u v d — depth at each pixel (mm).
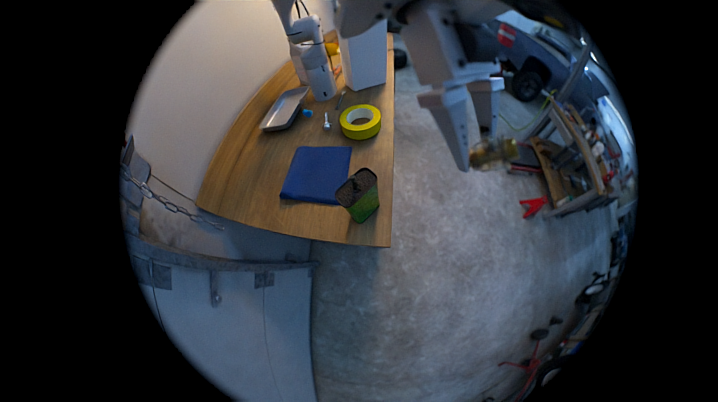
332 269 1065
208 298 191
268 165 404
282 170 393
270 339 391
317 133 445
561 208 843
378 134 431
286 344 486
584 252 732
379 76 524
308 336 750
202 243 265
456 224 1179
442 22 53
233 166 409
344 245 1146
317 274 1045
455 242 1117
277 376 256
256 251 547
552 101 793
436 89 94
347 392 489
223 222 379
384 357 722
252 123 475
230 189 375
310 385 443
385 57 458
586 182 1005
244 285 380
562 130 775
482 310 835
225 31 159
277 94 590
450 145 120
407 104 1829
